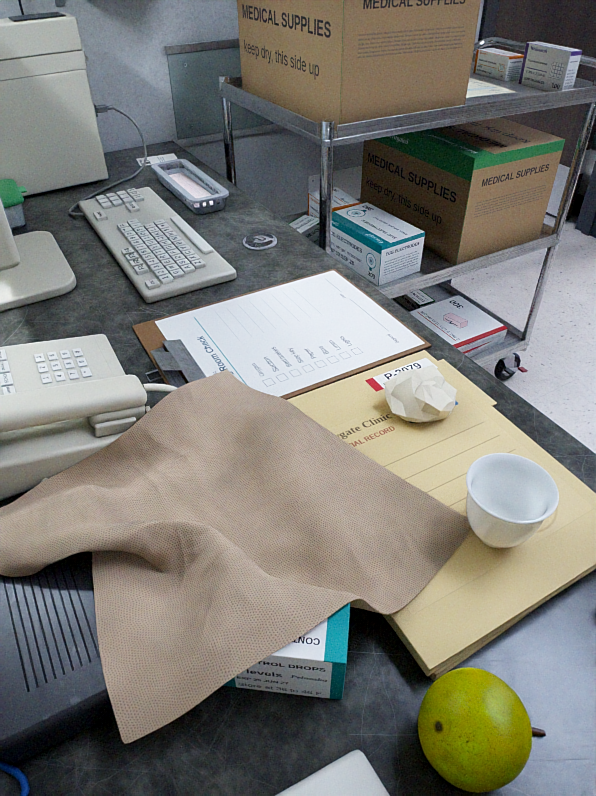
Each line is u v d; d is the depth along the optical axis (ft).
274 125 4.901
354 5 2.892
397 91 3.322
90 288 2.707
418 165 4.454
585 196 8.540
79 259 2.937
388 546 1.508
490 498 1.564
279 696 1.294
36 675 1.214
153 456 1.855
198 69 4.322
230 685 1.303
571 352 6.377
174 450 1.867
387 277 4.264
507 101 3.677
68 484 1.748
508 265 7.942
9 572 1.383
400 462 1.743
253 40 3.765
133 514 1.648
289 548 1.566
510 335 5.716
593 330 6.714
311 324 2.435
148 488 1.728
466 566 1.464
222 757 1.195
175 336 2.372
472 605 1.382
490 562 1.472
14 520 1.515
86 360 2.110
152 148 4.333
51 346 2.144
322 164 3.278
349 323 2.441
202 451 1.839
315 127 3.203
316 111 3.413
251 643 1.179
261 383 2.137
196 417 1.947
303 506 1.624
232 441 1.867
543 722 1.241
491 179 4.145
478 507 1.395
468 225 4.298
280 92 3.696
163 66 4.194
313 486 1.664
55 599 1.355
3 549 1.423
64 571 1.414
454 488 1.664
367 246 4.185
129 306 2.580
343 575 1.463
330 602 1.245
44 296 2.611
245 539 1.616
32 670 1.221
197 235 2.974
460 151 4.051
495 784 1.035
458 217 4.281
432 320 5.592
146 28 3.986
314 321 2.452
